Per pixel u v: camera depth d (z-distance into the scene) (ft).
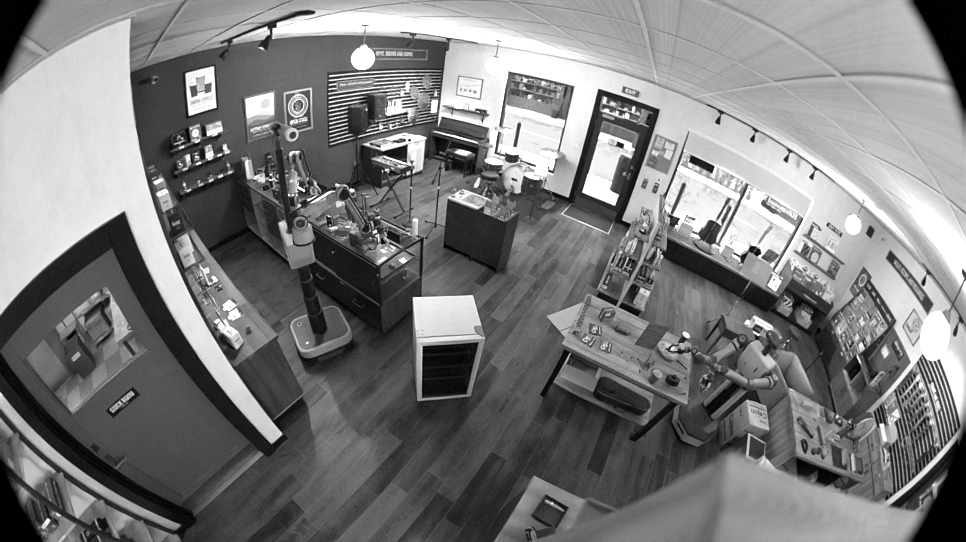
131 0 0.749
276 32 7.758
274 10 3.797
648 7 2.224
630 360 7.455
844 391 7.836
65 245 1.405
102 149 1.605
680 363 7.466
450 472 7.077
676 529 0.660
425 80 19.879
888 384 4.949
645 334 7.596
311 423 7.393
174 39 3.384
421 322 7.397
